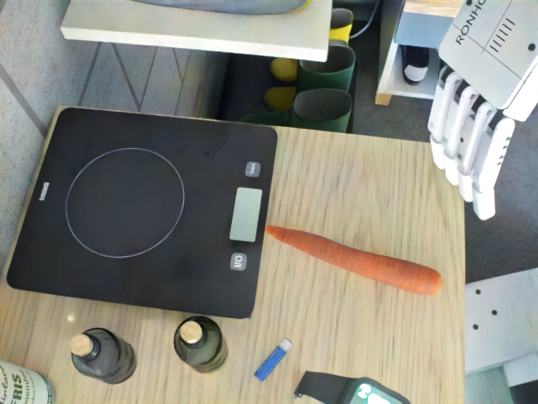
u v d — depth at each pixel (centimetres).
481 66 32.9
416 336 49.7
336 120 115.7
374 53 168.8
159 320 50.0
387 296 51.2
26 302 50.5
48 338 49.2
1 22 46.6
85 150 54.8
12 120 50.7
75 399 47.1
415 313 50.5
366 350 49.1
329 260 51.0
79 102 65.4
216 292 49.0
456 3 117.5
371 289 51.4
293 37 54.6
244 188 53.2
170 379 47.9
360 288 51.5
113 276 49.5
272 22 55.4
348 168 56.6
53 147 54.9
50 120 58.5
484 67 32.7
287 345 48.2
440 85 38.0
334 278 51.8
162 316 50.2
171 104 108.3
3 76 48.1
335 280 51.8
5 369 38.8
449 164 39.6
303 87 128.4
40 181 53.3
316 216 54.4
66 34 56.0
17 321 49.8
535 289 99.8
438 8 117.8
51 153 54.6
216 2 53.6
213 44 55.1
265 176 53.8
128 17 55.6
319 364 48.6
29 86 53.0
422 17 123.6
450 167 39.8
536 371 77.4
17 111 51.4
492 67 32.1
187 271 49.8
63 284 49.1
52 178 53.5
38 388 43.4
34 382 43.1
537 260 141.9
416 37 130.0
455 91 36.2
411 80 151.0
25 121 53.1
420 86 154.6
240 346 49.2
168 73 103.4
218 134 55.6
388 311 50.6
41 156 56.8
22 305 50.4
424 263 52.5
